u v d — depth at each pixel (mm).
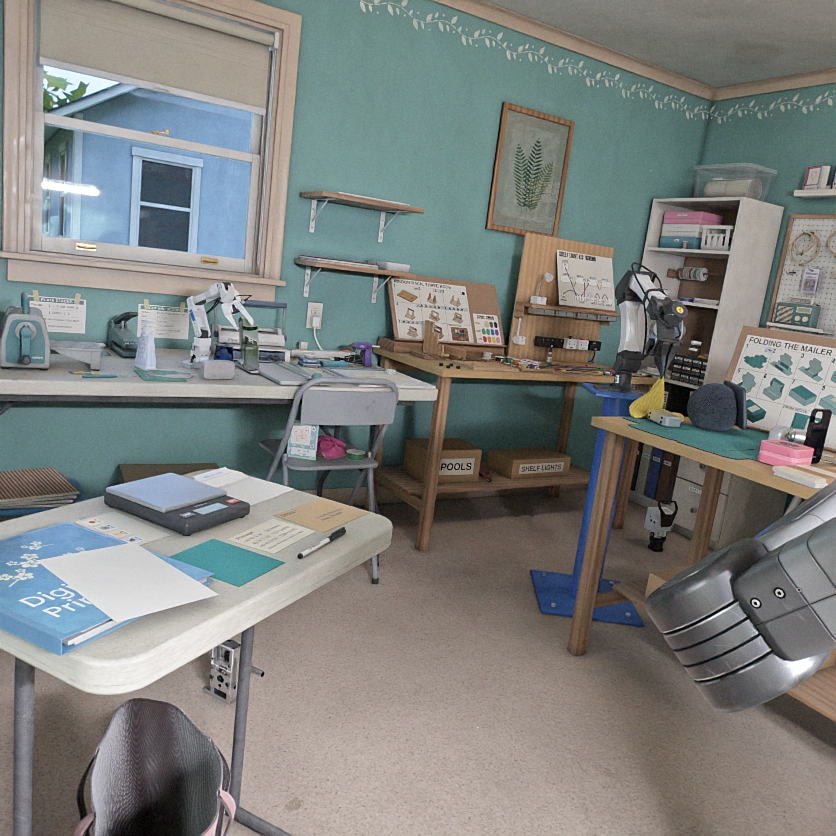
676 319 2345
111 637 847
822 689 1949
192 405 3084
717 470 2556
